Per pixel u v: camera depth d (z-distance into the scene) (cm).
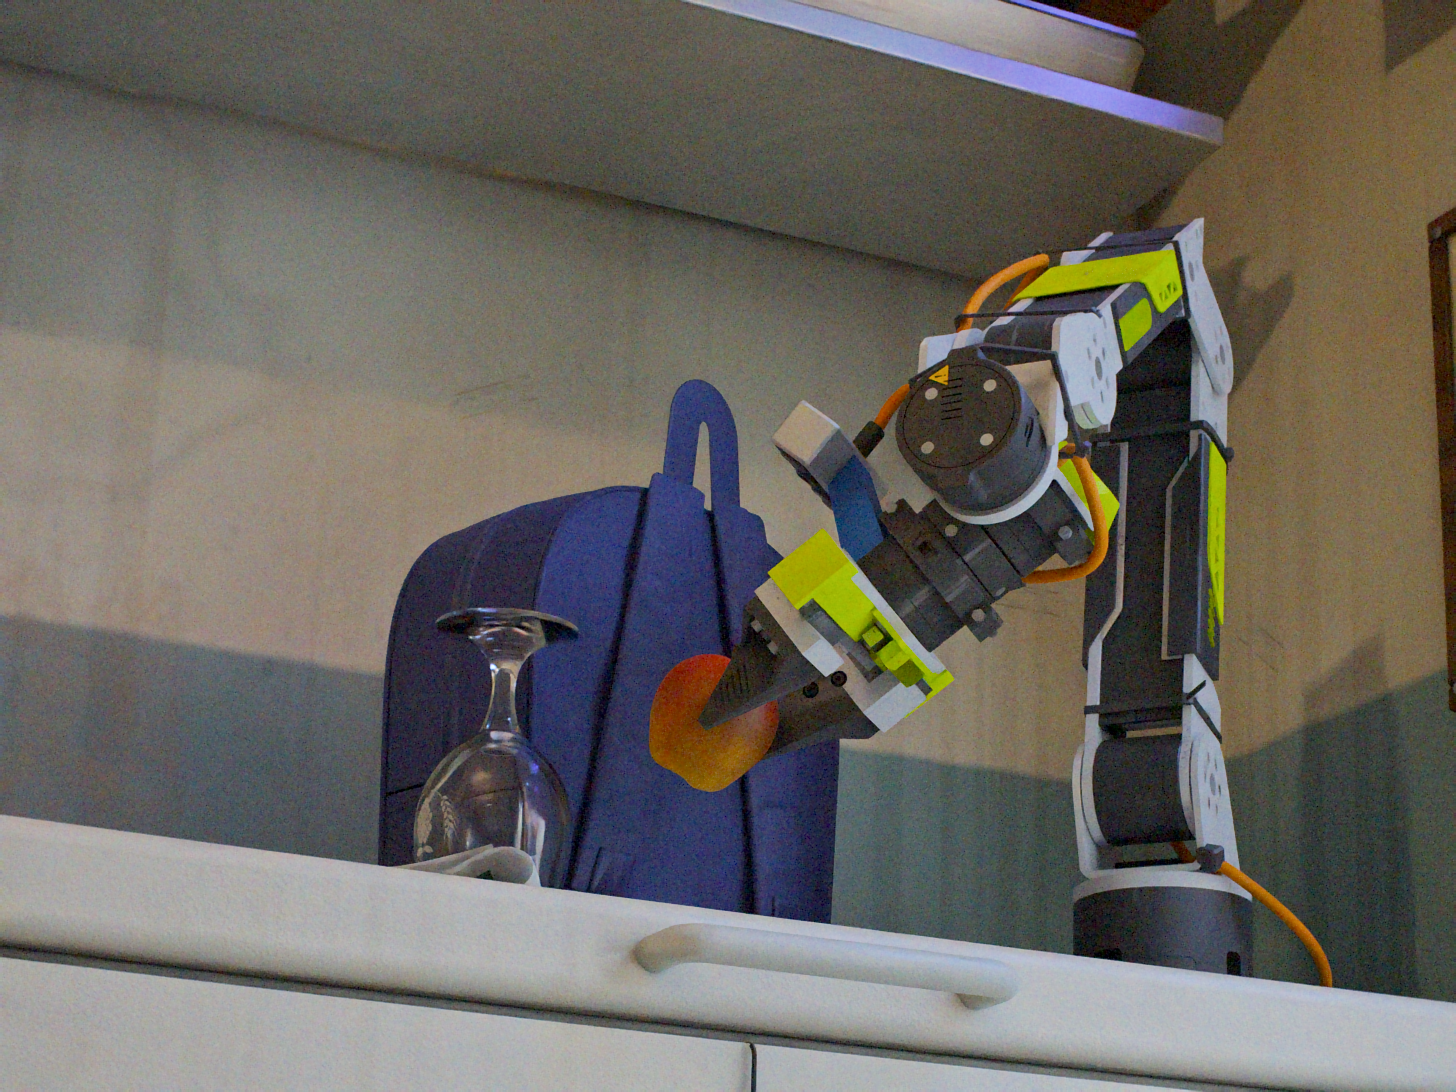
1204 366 159.4
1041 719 203.7
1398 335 185.1
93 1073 108.2
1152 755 150.3
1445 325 178.6
